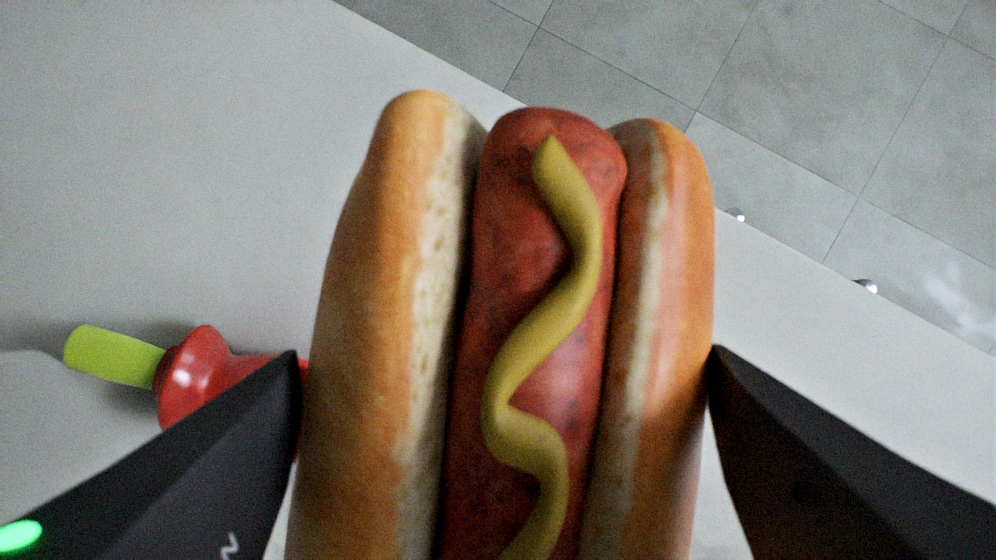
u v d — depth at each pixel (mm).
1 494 426
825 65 1292
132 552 79
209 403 105
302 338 418
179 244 424
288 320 419
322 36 422
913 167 1280
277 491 114
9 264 429
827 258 1284
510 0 1326
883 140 1284
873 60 1288
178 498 87
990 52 1277
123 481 87
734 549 402
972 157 1275
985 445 396
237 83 424
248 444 104
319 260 419
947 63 1280
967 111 1277
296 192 420
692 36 1306
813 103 1292
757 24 1300
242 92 424
